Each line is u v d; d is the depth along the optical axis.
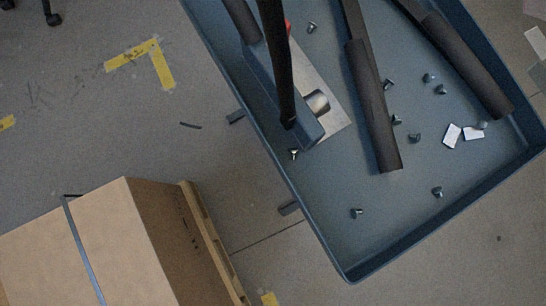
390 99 0.349
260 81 0.341
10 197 1.097
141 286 0.533
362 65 0.326
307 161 0.340
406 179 0.337
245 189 1.098
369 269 0.299
